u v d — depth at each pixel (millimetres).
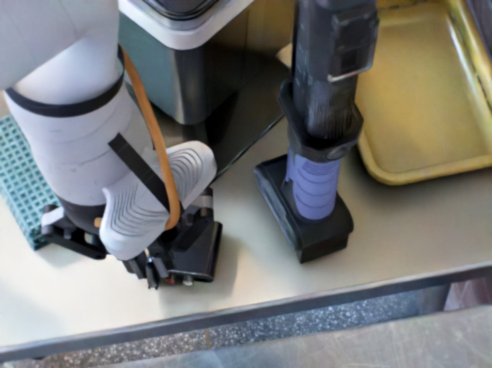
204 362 952
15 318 968
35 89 722
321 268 990
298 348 958
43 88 721
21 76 668
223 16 836
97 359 1711
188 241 909
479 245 1001
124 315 970
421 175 997
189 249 980
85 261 992
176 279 985
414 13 1103
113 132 755
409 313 1746
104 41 693
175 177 782
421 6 1101
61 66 721
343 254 996
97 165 768
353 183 1027
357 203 1018
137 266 944
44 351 970
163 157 765
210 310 973
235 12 847
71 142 741
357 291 985
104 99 725
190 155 791
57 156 756
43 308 972
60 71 721
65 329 964
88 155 757
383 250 998
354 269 990
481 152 1039
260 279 986
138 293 979
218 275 987
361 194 1022
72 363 1707
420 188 1025
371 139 1042
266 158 1037
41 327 965
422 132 1048
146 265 938
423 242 1002
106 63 707
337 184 1026
